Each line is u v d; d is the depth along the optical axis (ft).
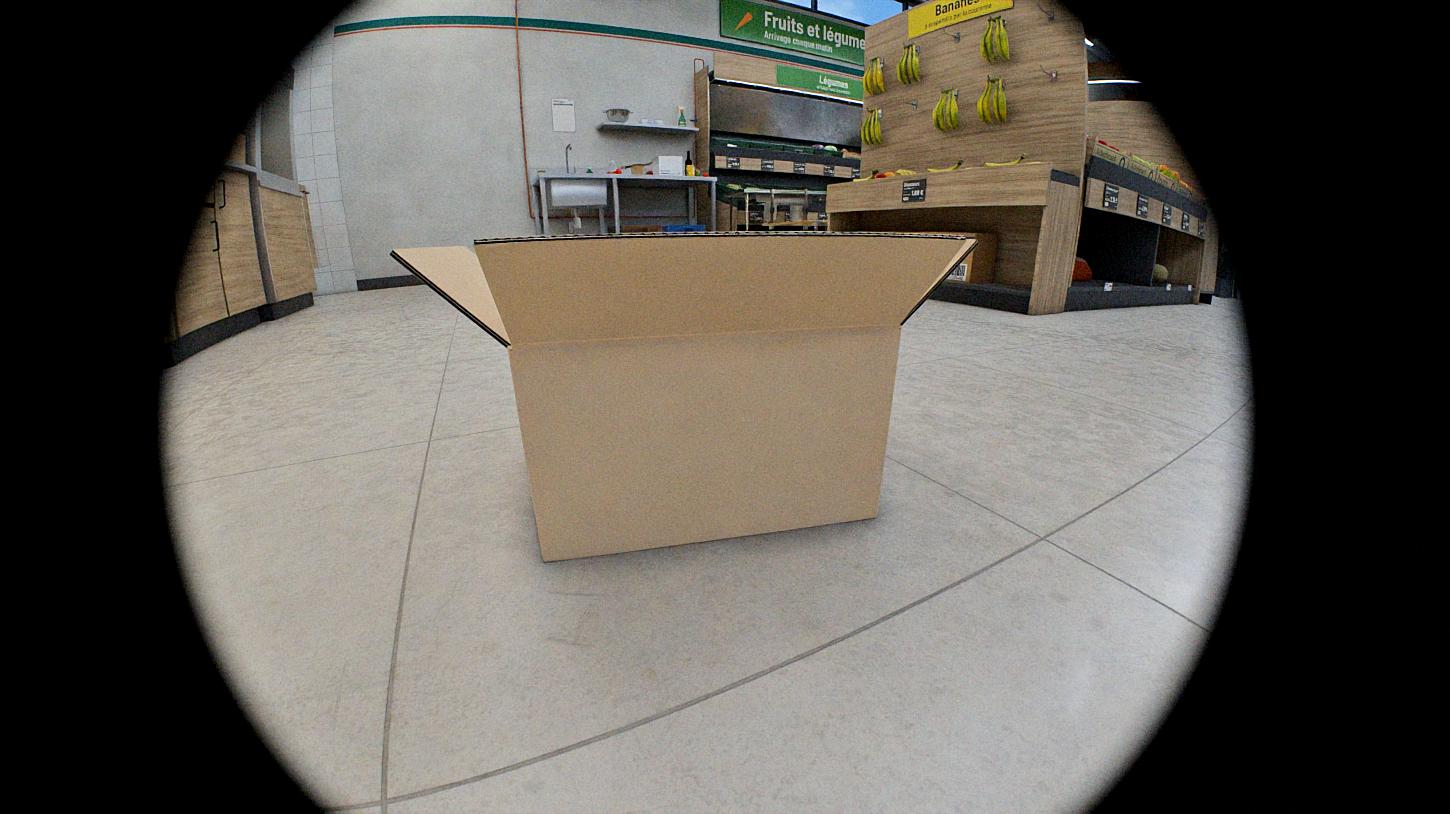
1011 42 6.315
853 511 1.667
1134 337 5.061
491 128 13.332
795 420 1.491
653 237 0.991
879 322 1.423
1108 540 1.500
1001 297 6.780
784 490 1.575
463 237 13.998
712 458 1.477
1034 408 2.771
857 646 1.154
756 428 1.472
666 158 13.966
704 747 0.914
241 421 2.755
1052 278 6.357
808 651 1.145
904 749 0.889
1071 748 0.836
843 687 1.042
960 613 1.240
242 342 5.792
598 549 1.505
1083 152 5.887
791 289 1.212
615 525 1.488
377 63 11.420
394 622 1.220
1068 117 5.915
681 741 0.927
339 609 1.251
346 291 13.024
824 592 1.344
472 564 1.472
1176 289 8.638
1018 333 5.095
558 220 15.031
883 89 8.654
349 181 12.165
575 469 1.395
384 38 11.242
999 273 7.494
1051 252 6.172
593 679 1.073
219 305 5.811
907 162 8.704
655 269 1.068
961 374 3.492
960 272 7.431
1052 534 1.557
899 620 1.230
